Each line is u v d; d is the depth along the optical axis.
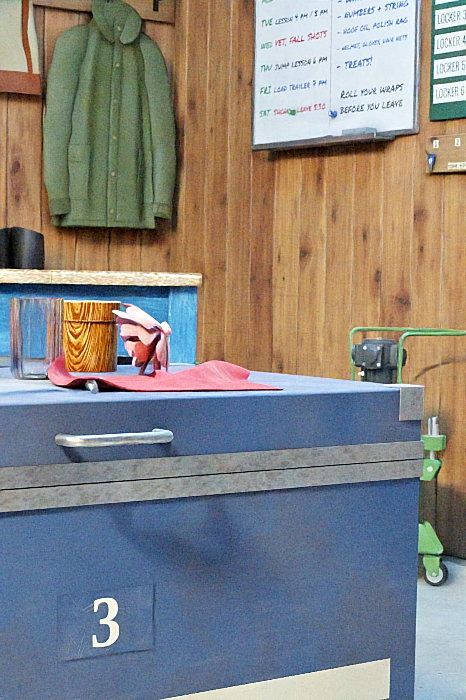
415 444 1.889
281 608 1.774
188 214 5.205
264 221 4.853
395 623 1.885
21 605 1.566
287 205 4.752
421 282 4.256
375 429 1.849
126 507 1.638
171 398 1.668
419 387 1.889
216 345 5.077
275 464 1.757
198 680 1.706
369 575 1.855
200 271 5.149
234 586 1.731
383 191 4.391
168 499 1.670
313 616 1.804
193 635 1.699
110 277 3.154
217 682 1.723
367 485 1.846
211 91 5.086
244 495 1.733
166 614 1.676
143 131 5.123
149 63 5.112
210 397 1.699
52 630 1.589
